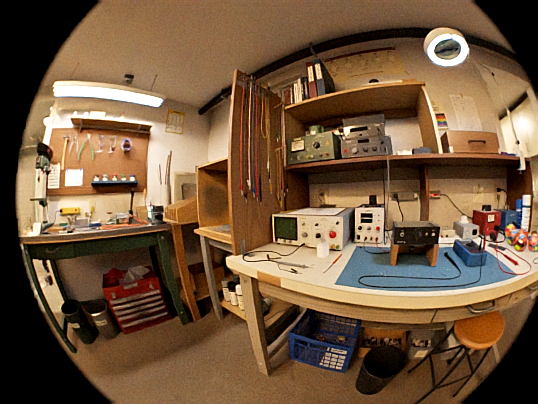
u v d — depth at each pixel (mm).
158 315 814
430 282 266
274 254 614
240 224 618
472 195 550
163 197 1252
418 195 744
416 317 276
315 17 614
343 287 349
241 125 582
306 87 863
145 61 679
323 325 1015
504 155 246
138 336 569
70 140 448
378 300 289
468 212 568
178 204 1176
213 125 1802
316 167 841
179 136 1516
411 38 571
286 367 628
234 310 1006
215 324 994
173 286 910
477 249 248
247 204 653
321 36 791
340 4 473
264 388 458
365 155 670
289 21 660
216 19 558
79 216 598
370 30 642
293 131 975
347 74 939
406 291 270
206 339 804
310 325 968
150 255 1181
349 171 966
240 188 586
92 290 561
